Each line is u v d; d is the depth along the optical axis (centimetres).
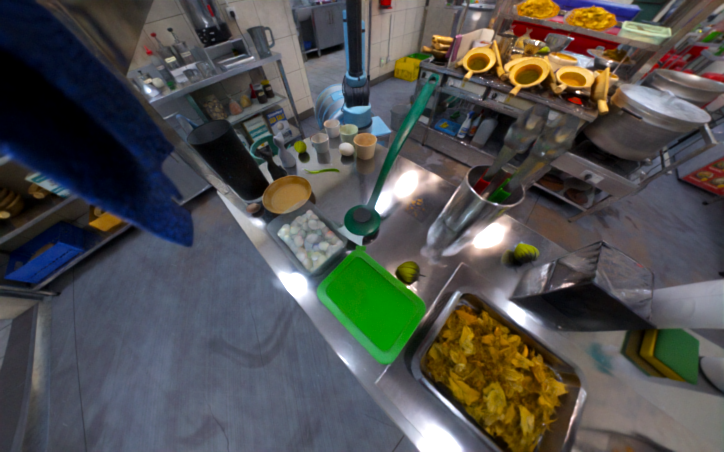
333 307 28.7
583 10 106.5
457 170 173.5
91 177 8.8
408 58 293.4
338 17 360.3
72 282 124.6
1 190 88.9
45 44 7.3
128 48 25.5
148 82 109.3
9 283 105.6
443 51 127.7
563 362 25.3
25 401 83.3
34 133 6.7
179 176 134.0
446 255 40.1
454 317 31.7
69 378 90.2
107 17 22.0
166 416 83.2
